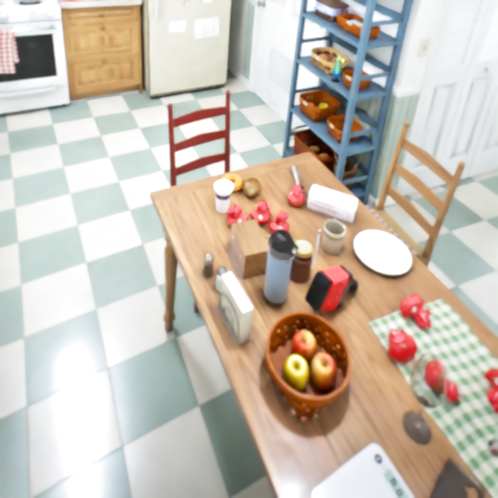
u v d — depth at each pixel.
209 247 1.848
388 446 1.327
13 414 2.066
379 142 3.072
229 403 2.121
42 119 3.990
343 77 2.934
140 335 2.355
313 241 1.914
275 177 2.258
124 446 1.977
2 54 3.689
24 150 3.599
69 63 4.071
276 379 1.362
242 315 1.471
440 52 2.931
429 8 2.710
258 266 1.727
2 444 1.982
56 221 2.976
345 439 1.329
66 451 1.962
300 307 1.648
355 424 1.361
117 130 3.903
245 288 1.696
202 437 2.012
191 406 2.104
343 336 1.572
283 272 1.578
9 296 2.520
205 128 4.012
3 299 2.505
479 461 1.325
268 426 1.337
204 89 4.625
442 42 2.901
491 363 1.551
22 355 2.265
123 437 2.002
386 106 2.959
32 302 2.491
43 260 2.716
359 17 2.926
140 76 4.411
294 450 1.297
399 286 1.762
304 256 1.684
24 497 1.852
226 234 1.912
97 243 2.834
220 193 1.962
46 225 2.944
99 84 4.266
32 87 3.948
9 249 2.779
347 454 1.302
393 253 1.890
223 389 2.166
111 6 4.029
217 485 1.891
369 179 3.182
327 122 3.142
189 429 2.033
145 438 2.001
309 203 2.063
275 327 1.490
